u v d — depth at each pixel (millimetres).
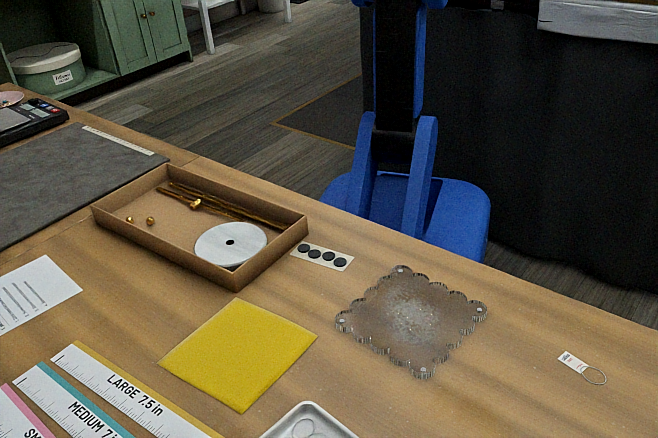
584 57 1594
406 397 521
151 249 725
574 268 1995
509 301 613
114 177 878
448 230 1591
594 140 1692
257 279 669
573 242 1909
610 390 513
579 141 1722
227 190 793
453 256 681
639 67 1528
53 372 571
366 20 1985
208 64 3952
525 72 1740
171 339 599
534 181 1873
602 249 1834
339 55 3931
